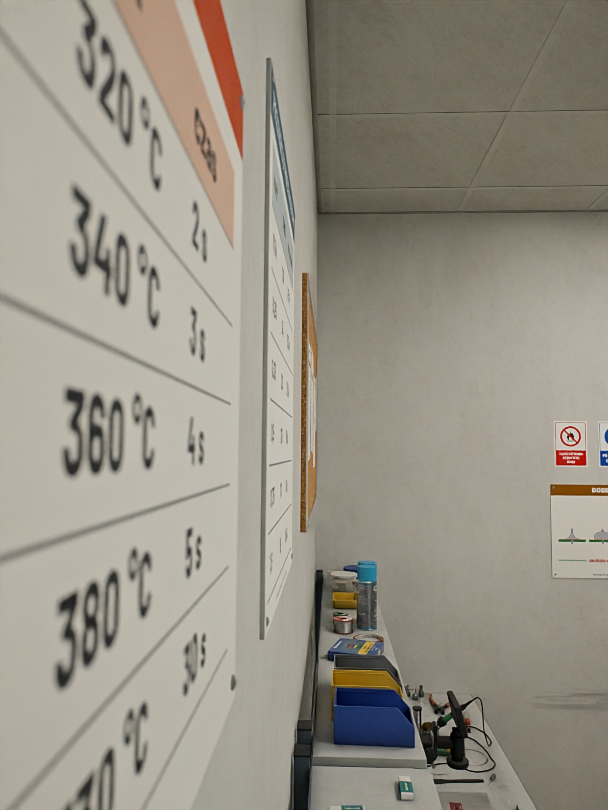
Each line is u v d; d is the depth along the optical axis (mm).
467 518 2875
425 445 2907
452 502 2883
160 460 235
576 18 1642
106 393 178
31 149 133
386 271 2973
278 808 846
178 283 261
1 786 122
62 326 149
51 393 143
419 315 2952
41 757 139
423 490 2892
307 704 1913
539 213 2962
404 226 2985
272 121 668
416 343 2943
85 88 162
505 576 2849
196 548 298
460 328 2939
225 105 374
